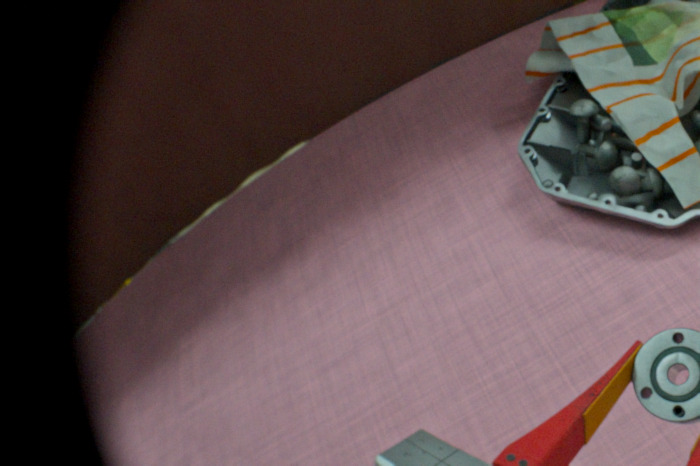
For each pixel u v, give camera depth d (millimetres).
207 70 483
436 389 461
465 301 511
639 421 441
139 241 538
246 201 615
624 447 429
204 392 451
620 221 555
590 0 799
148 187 506
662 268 522
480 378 467
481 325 496
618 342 482
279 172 640
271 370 470
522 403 453
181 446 410
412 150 634
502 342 486
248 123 580
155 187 516
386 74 690
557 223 558
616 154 559
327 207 593
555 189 527
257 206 607
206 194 597
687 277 515
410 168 617
